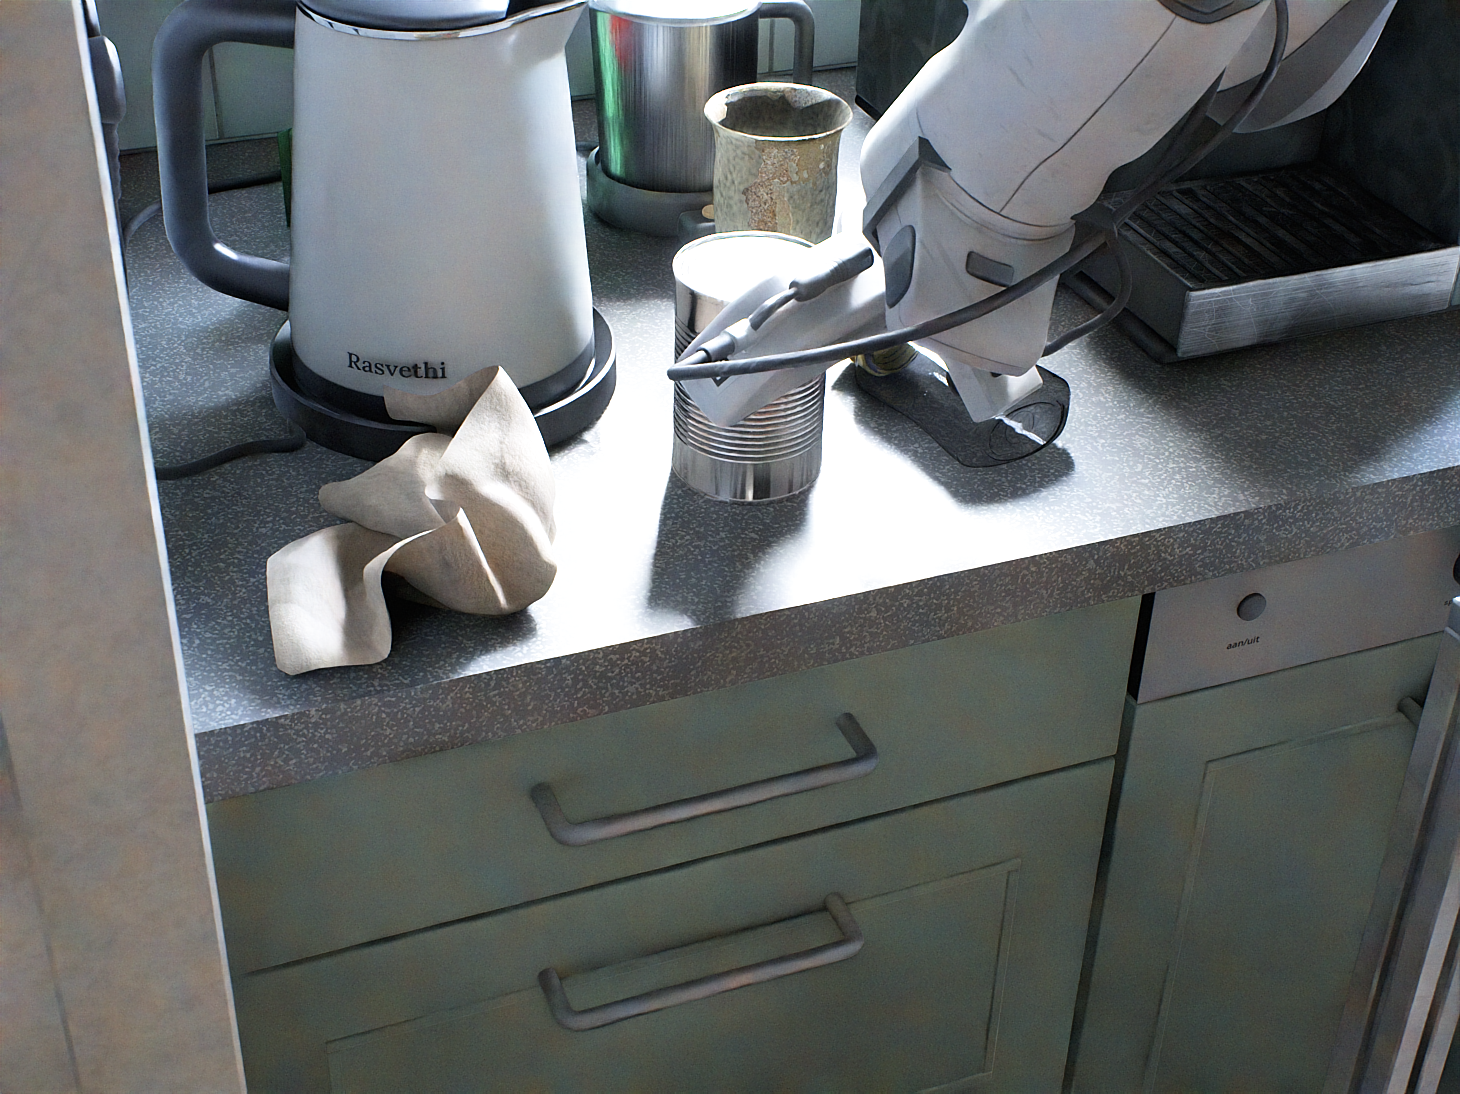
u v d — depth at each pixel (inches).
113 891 24.64
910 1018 46.90
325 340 40.25
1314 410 43.23
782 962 41.98
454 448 36.07
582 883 40.78
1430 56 44.81
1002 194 31.86
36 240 20.13
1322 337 45.97
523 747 38.36
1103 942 48.08
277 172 51.45
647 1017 43.57
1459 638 37.39
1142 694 44.00
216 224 49.45
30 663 22.58
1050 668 42.54
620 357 44.44
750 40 47.60
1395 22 45.66
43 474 21.45
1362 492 40.89
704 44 46.71
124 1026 25.81
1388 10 32.84
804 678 40.10
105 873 24.46
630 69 47.27
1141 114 30.18
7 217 19.90
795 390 38.53
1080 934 47.60
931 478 40.62
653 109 47.55
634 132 48.07
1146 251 44.66
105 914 24.78
